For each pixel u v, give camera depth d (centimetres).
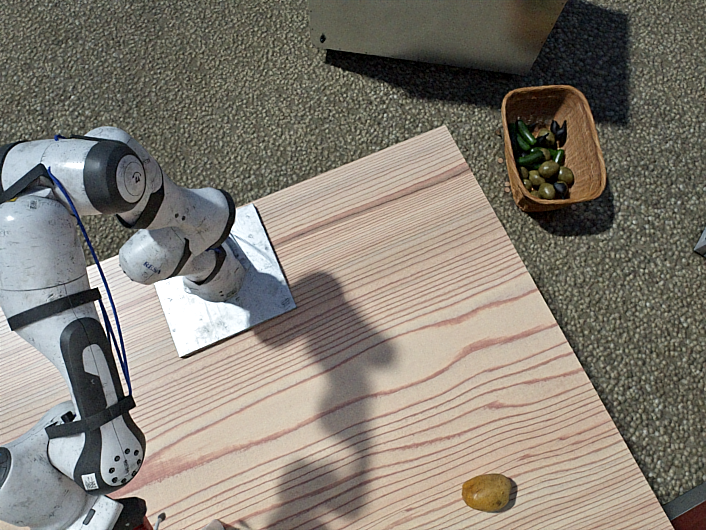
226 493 123.7
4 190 70.1
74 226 70.4
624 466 126.1
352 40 247.3
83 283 70.7
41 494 70.8
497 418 129.1
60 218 67.1
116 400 71.2
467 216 145.0
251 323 134.1
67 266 67.7
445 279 139.6
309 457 126.2
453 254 141.7
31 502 69.8
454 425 128.6
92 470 68.9
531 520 122.4
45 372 131.7
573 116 237.8
